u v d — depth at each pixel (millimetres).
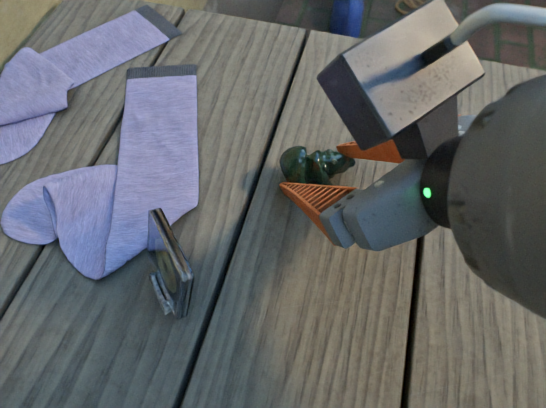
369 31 1820
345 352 322
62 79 446
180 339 324
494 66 491
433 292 348
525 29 1853
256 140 426
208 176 402
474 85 474
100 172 379
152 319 331
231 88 462
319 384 310
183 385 315
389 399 306
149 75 466
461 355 323
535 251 145
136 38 497
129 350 319
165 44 505
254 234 371
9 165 403
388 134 211
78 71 466
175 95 451
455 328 334
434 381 313
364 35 1806
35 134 420
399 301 344
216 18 523
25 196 383
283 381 310
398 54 214
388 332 331
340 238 261
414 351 324
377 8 1904
